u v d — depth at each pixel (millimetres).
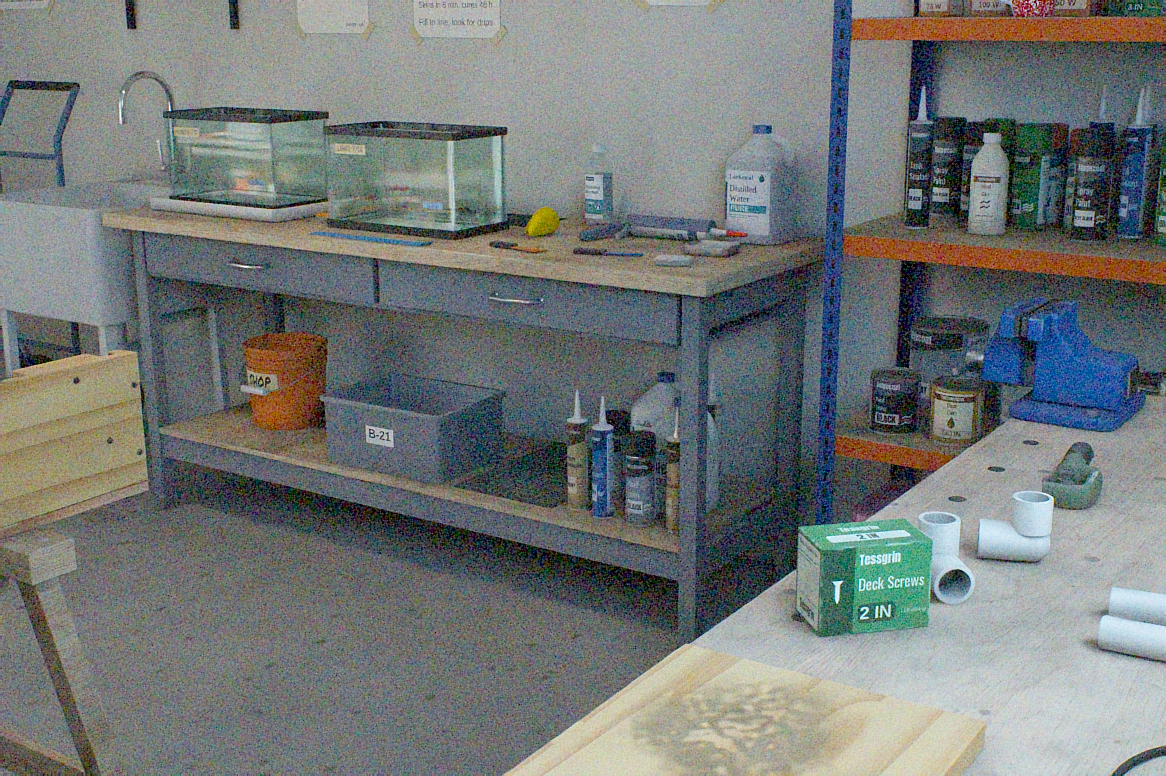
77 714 2058
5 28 5058
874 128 3339
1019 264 2741
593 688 3063
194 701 3016
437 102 4045
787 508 3550
